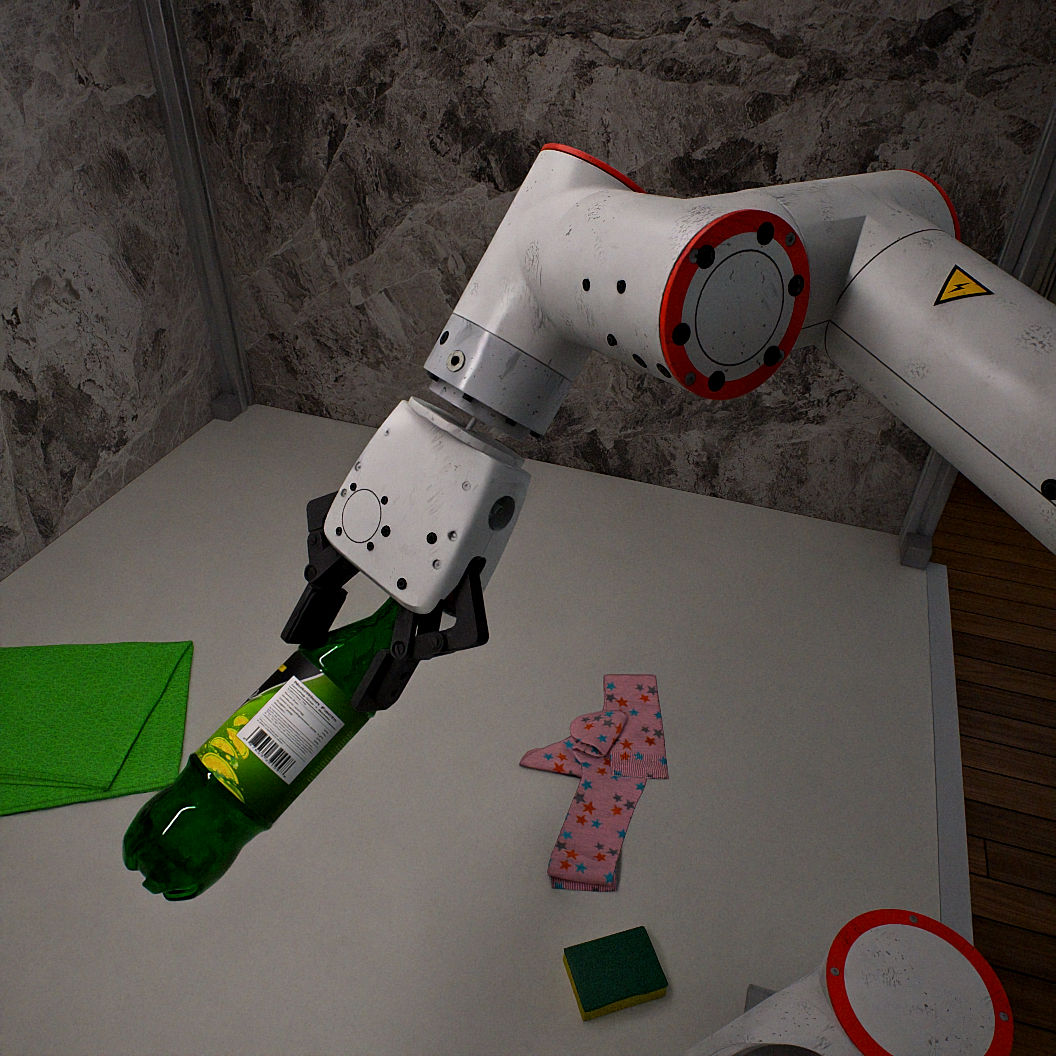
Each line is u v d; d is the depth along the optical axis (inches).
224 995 28.70
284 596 45.34
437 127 45.84
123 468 53.00
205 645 42.25
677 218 13.43
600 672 41.33
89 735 36.86
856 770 36.87
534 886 32.25
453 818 34.59
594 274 14.54
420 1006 28.59
